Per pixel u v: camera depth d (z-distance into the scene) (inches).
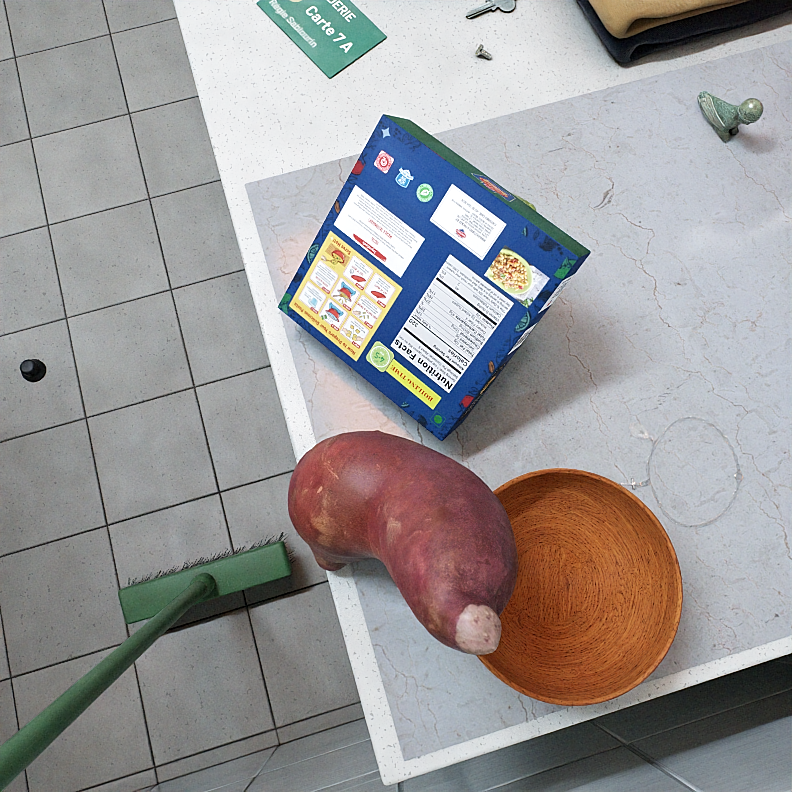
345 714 47.29
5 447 51.83
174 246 55.76
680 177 19.55
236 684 47.77
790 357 18.26
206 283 54.97
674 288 18.74
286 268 18.91
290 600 49.11
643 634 15.33
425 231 15.43
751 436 17.75
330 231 16.32
